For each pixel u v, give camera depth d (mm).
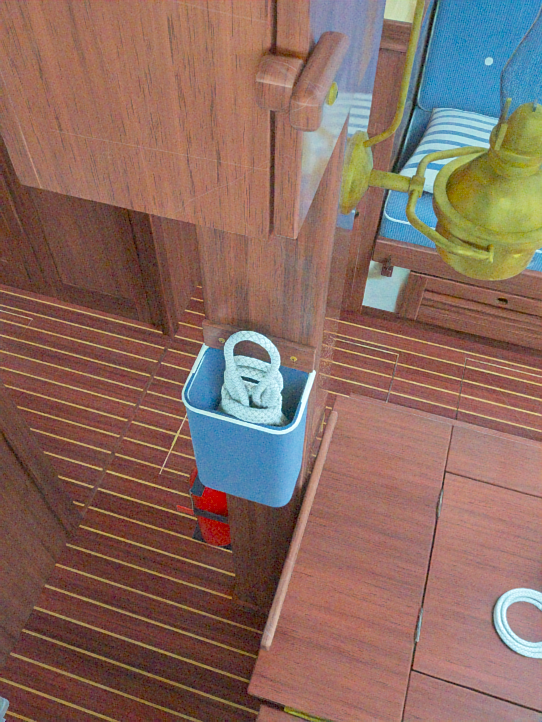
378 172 558
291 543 889
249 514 1095
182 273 2013
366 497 960
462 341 2062
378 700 804
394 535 927
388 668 826
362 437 1018
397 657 833
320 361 715
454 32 1824
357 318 2112
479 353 2035
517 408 1920
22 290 2165
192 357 2014
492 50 1832
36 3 244
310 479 945
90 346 2034
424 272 1857
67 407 1905
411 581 889
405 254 1825
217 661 1512
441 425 1032
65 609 1575
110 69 257
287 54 232
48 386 1946
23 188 1755
